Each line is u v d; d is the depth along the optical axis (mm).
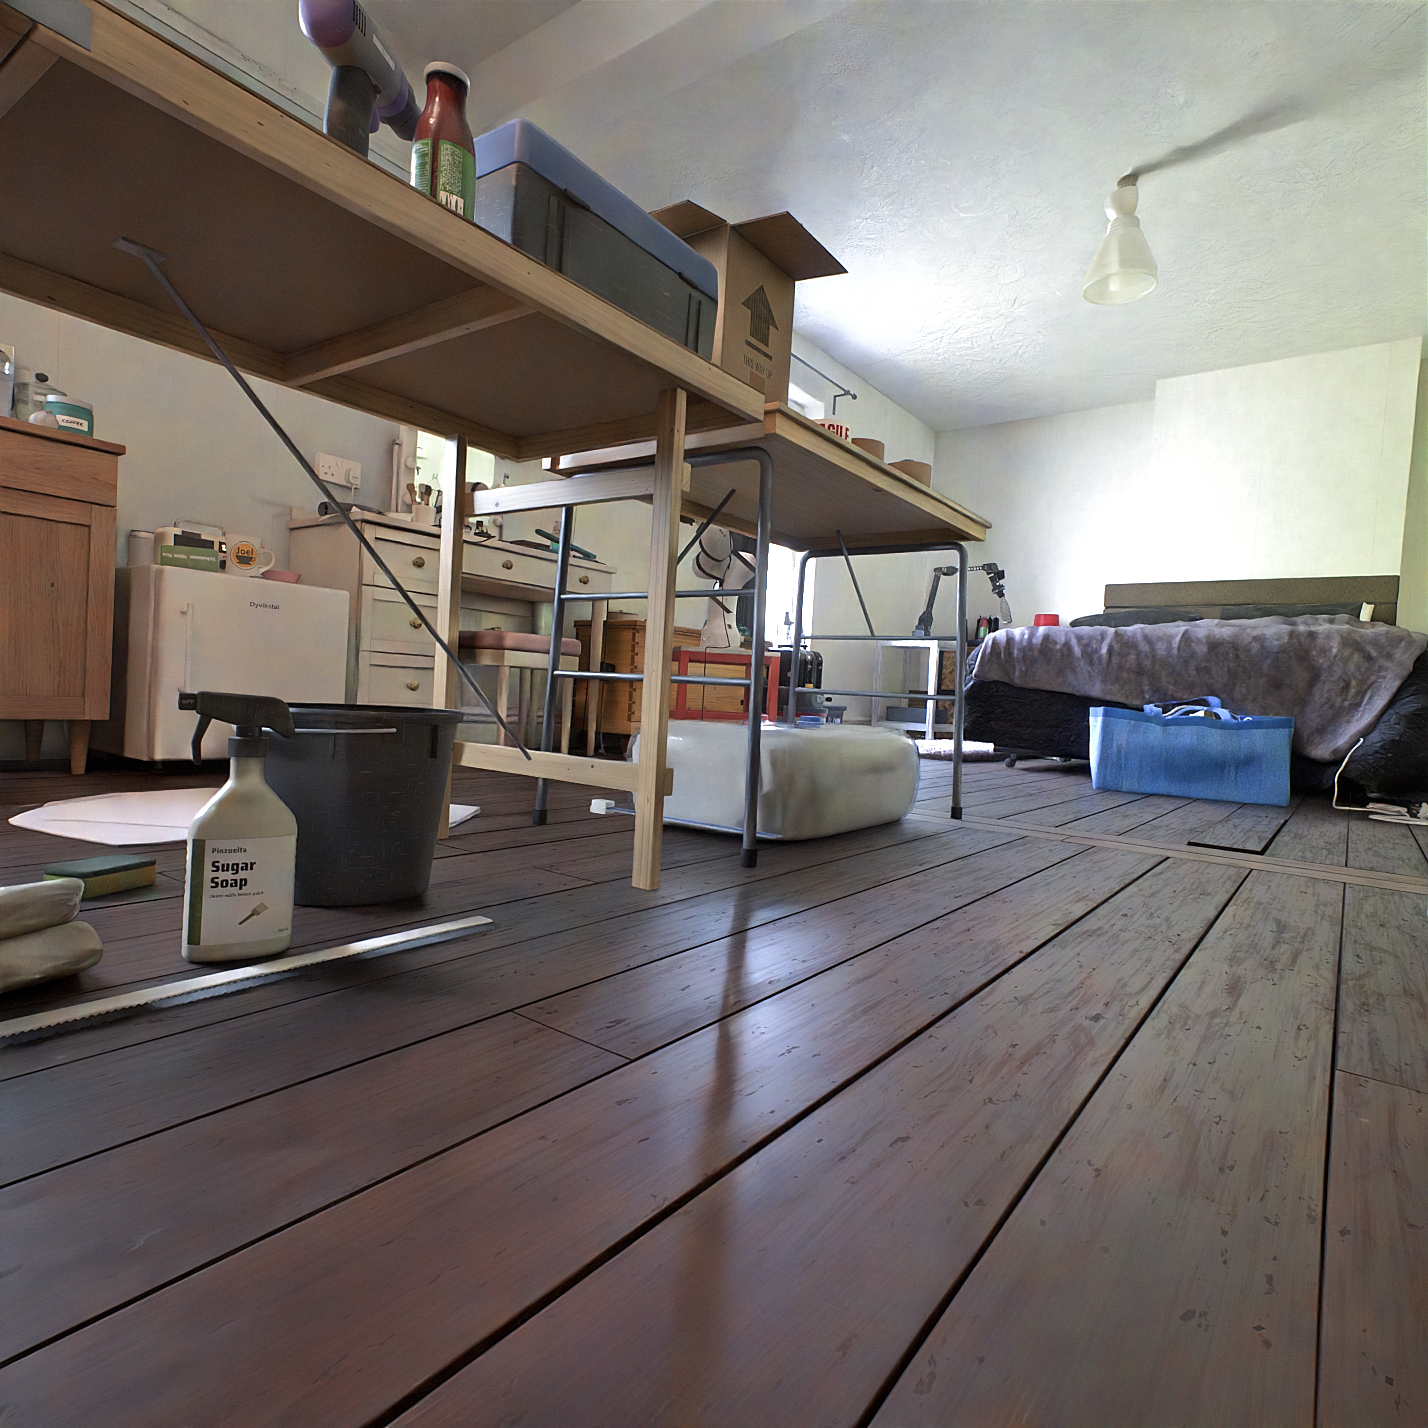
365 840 1020
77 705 2006
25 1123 525
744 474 1747
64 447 1960
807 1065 658
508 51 3012
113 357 2395
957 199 3751
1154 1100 639
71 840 1322
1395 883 1614
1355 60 2905
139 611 2115
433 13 2898
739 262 1439
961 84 3073
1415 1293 444
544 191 1001
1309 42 2836
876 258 4273
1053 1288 426
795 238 1423
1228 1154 568
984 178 3596
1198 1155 563
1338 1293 439
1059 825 2138
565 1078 615
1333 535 5071
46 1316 376
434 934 922
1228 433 5389
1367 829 2455
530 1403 341
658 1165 510
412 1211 455
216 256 976
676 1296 403
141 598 2109
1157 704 3640
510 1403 341
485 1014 722
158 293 1085
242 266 995
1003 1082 651
